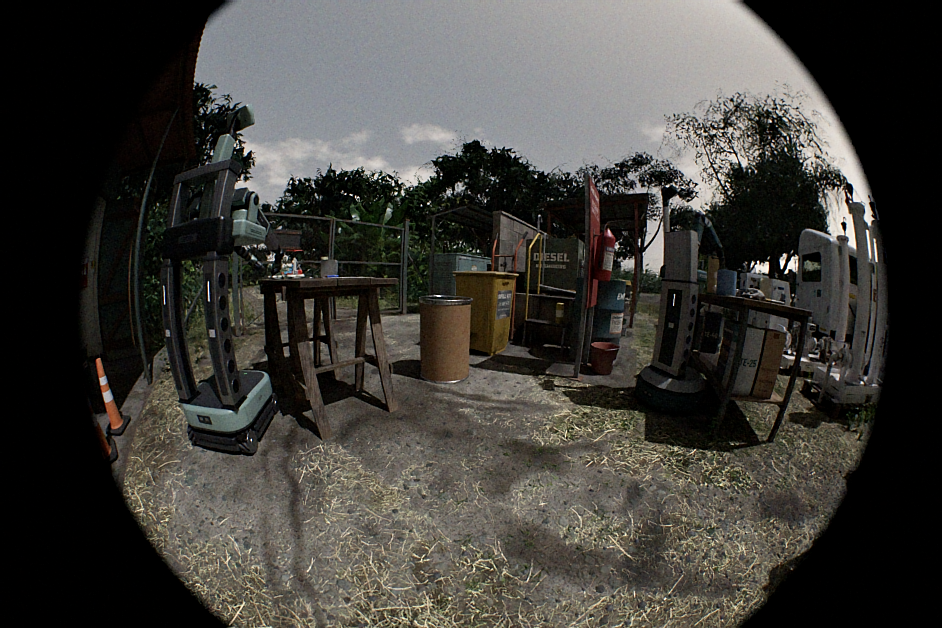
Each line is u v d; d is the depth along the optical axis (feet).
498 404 5.262
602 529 1.936
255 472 2.045
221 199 1.825
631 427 4.086
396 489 2.624
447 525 2.145
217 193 1.763
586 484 2.776
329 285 3.256
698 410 4.232
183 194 1.470
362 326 4.969
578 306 8.250
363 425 3.990
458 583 1.374
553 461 3.358
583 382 6.423
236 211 2.404
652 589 0.900
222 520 0.970
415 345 9.508
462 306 6.116
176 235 1.478
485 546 1.872
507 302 8.877
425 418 4.519
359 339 5.000
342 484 2.482
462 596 1.219
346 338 9.735
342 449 3.207
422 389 5.787
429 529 2.055
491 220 19.169
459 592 1.265
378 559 1.509
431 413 4.727
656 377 4.670
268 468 2.243
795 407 2.642
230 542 0.773
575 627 0.747
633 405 4.963
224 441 2.006
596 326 7.737
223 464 1.820
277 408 3.699
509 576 1.471
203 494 1.087
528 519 2.260
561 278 11.328
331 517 1.886
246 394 2.684
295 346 3.737
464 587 1.329
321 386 5.212
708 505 1.695
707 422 3.666
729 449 2.587
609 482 2.739
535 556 1.710
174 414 1.977
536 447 3.742
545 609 1.028
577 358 6.618
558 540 1.898
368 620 0.736
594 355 7.028
